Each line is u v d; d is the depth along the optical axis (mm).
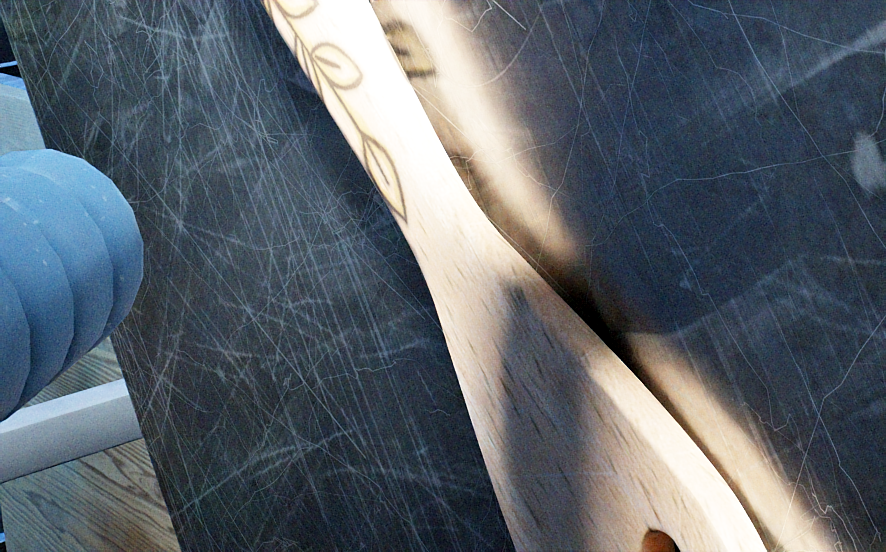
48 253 125
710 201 252
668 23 254
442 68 301
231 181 370
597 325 278
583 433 272
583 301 280
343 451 349
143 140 401
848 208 231
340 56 306
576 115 274
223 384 387
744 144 245
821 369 239
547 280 286
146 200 405
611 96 266
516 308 280
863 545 238
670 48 254
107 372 1571
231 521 394
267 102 352
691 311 259
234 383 383
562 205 280
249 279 370
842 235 233
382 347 331
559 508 280
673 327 263
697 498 254
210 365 391
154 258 406
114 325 135
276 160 353
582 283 279
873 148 226
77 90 427
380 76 302
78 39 422
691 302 259
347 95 305
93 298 129
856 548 239
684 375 263
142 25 393
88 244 130
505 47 286
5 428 808
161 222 400
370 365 336
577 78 272
